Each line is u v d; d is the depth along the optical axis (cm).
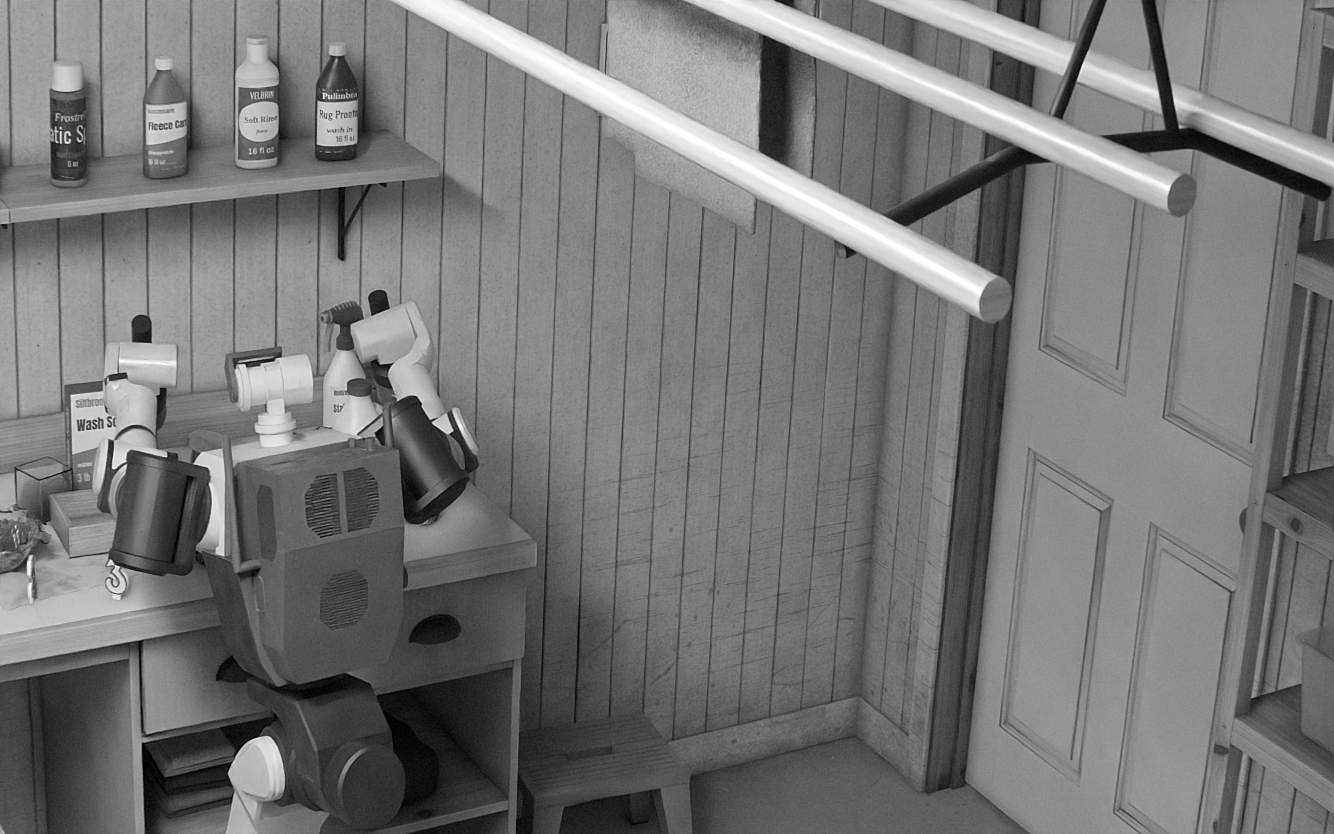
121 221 435.6
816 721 560.5
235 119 426.3
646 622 526.7
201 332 450.6
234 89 440.5
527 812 486.4
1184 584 474.9
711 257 507.3
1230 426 458.0
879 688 558.5
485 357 485.4
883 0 191.0
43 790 460.6
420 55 457.9
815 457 538.0
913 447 535.6
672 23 242.8
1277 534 432.4
